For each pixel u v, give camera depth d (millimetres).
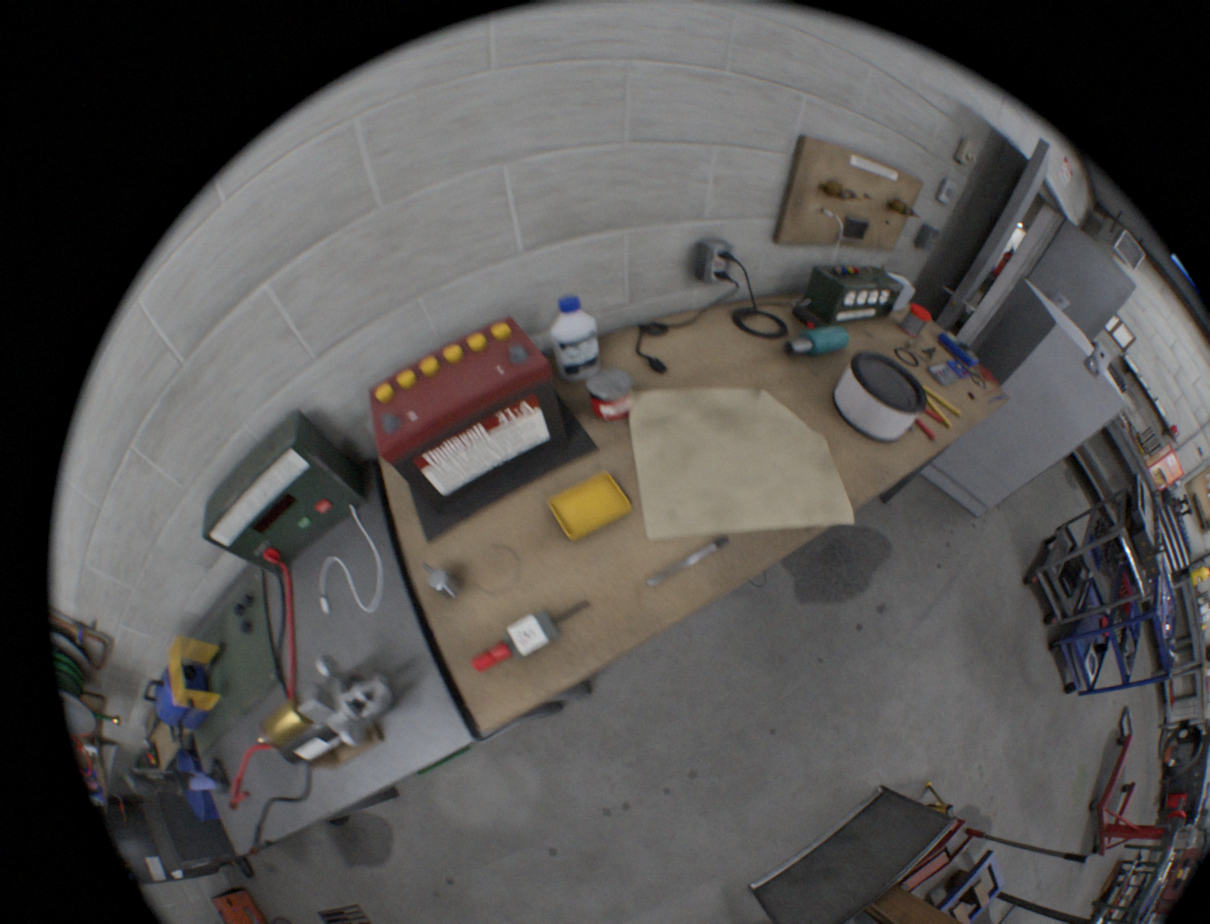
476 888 1063
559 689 508
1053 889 919
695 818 1230
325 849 994
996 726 1355
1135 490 808
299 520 499
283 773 420
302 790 418
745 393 691
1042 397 895
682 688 1383
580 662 521
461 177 251
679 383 691
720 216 533
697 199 473
